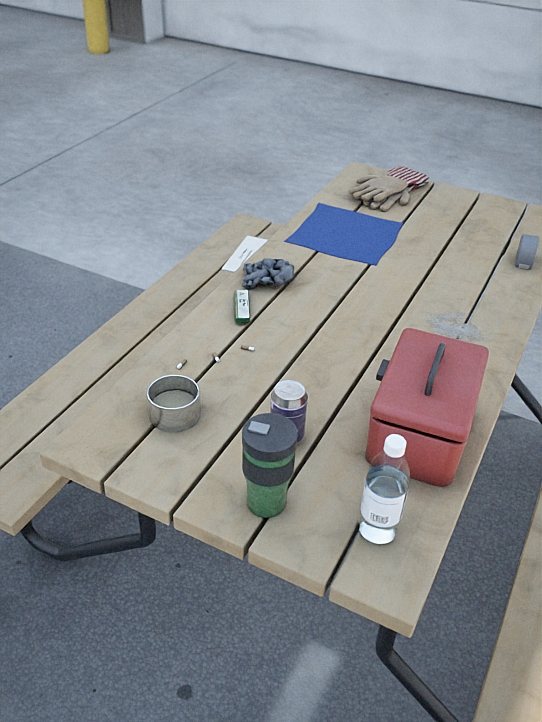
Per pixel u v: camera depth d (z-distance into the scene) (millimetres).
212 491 1256
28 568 2000
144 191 3815
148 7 5739
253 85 5176
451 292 1773
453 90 5207
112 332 2097
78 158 4110
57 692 1735
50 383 1914
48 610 1903
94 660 1800
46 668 1780
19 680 1755
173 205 3703
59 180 3883
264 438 1118
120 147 4249
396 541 1187
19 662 1790
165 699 1730
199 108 4785
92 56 5573
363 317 1678
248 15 5607
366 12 5181
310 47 5519
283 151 4283
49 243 3367
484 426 1407
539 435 2478
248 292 1717
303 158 4214
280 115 4736
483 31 4893
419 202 2172
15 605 1911
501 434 2476
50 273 3168
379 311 1699
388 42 5227
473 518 2188
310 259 1893
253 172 4042
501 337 1635
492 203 2158
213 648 1835
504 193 3941
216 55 5698
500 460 2380
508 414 2556
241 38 5742
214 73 5376
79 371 1956
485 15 4832
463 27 4937
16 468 1679
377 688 1769
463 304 1734
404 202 2119
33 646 1823
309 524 1208
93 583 1970
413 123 4704
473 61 5029
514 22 4775
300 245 1924
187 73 5334
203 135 4431
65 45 5770
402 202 2119
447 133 4589
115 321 2139
